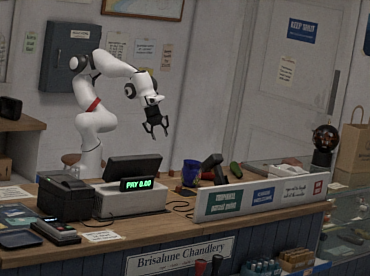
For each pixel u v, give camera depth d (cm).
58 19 486.2
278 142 532.0
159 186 303.7
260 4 539.7
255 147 547.7
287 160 413.5
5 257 230.3
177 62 575.3
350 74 473.1
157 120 362.0
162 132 583.4
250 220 316.9
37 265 245.1
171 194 333.6
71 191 270.8
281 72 527.9
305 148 514.7
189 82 580.2
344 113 477.6
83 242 256.6
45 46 481.5
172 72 574.3
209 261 310.8
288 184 337.3
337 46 492.1
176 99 585.0
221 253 315.2
